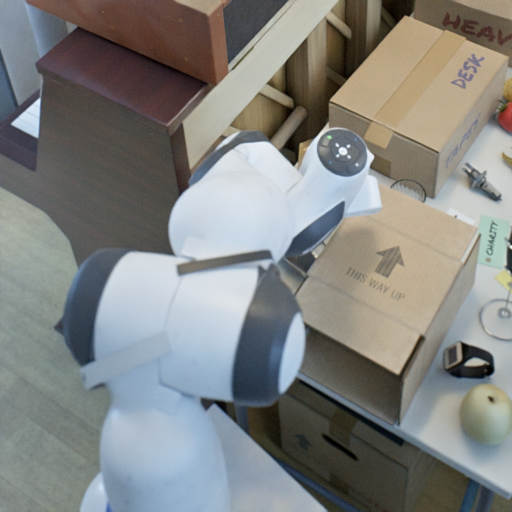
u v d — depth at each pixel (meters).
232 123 1.684
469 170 1.729
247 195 0.857
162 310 0.763
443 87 1.717
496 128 1.808
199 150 1.479
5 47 2.270
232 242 0.831
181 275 0.787
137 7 1.404
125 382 0.777
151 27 1.415
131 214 1.608
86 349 0.779
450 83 1.724
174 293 0.771
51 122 1.572
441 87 1.717
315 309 1.336
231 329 0.752
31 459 2.066
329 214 1.158
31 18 2.319
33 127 1.889
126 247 1.703
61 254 2.490
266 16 1.485
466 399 1.322
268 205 0.881
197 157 1.481
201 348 0.749
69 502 1.992
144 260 0.808
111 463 0.750
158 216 1.553
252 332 0.748
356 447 1.808
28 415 2.146
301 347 0.778
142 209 1.572
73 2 1.499
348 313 1.329
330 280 1.373
